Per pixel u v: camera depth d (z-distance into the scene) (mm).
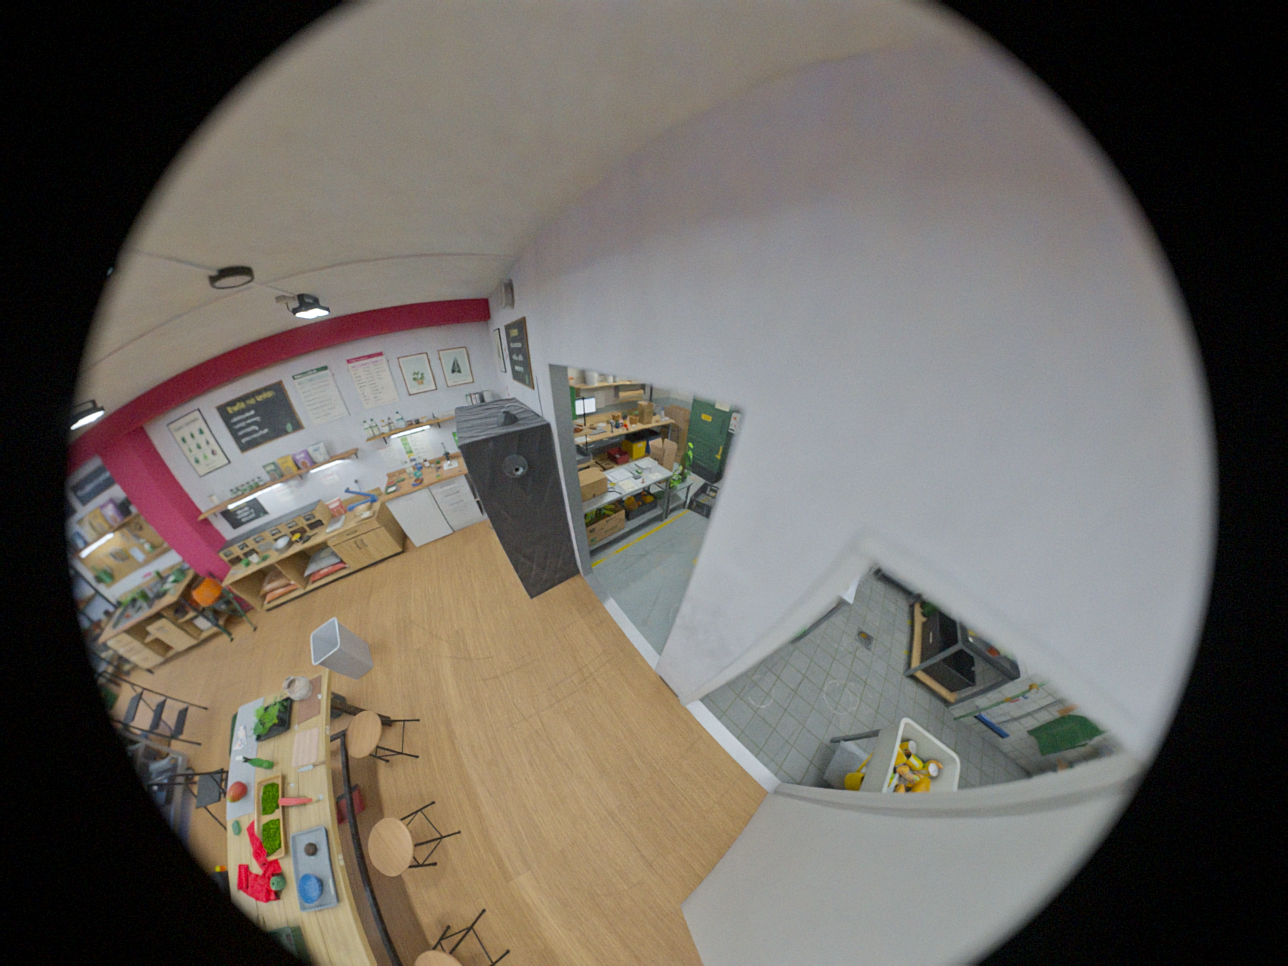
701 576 810
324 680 740
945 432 218
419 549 2579
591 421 4094
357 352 1596
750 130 195
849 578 392
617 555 2821
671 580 2558
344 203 245
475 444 1253
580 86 158
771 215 268
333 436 1746
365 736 745
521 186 454
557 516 1965
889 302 215
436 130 175
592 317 768
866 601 2254
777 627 583
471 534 2907
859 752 1009
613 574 2588
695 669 1136
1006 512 167
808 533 453
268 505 1364
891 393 262
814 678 1643
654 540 3062
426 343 2048
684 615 1012
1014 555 161
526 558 1951
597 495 2399
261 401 1037
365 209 311
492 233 729
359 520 1932
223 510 930
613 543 2980
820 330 307
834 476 377
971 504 208
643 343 631
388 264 721
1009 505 163
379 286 947
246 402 917
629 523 2995
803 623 512
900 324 217
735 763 1186
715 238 357
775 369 394
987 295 117
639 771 1164
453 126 182
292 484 1536
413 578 2221
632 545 2970
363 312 1322
